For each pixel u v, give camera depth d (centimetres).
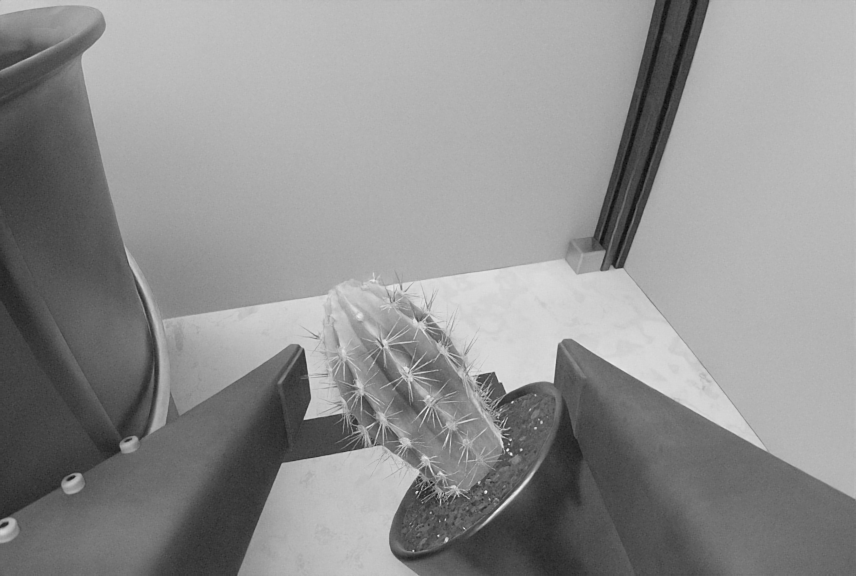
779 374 26.7
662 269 38.1
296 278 38.5
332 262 38.4
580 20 29.7
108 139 26.9
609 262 42.8
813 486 5.7
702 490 6.0
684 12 27.7
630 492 7.5
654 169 36.5
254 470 8.5
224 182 31.3
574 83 32.8
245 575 22.4
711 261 32.1
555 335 37.0
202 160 29.8
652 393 8.9
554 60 31.3
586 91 33.5
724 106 28.4
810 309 24.0
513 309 39.4
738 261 29.4
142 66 24.8
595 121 35.5
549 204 40.1
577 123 35.2
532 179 37.8
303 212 34.6
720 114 28.9
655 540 6.4
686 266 35.0
